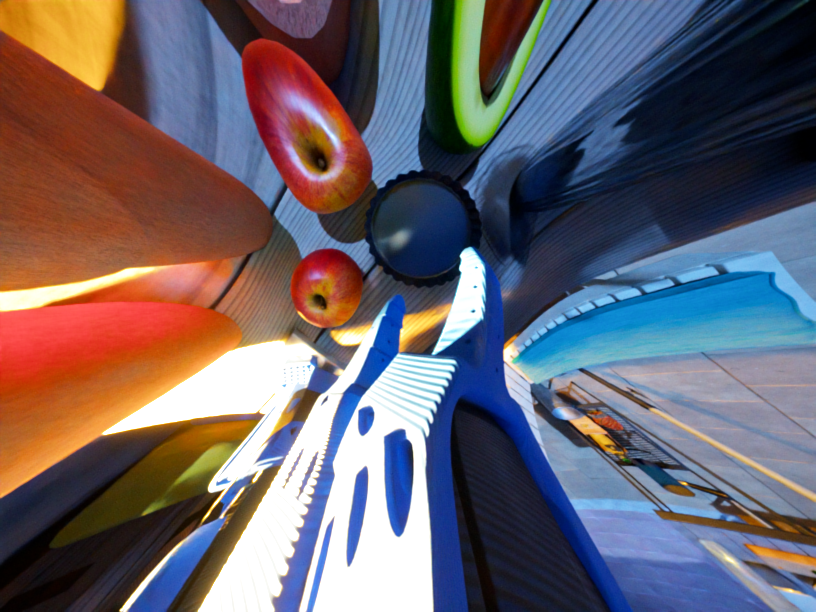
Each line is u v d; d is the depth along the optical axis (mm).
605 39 131
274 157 80
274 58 71
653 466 2034
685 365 1739
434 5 87
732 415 2005
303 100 72
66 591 1179
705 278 942
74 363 129
